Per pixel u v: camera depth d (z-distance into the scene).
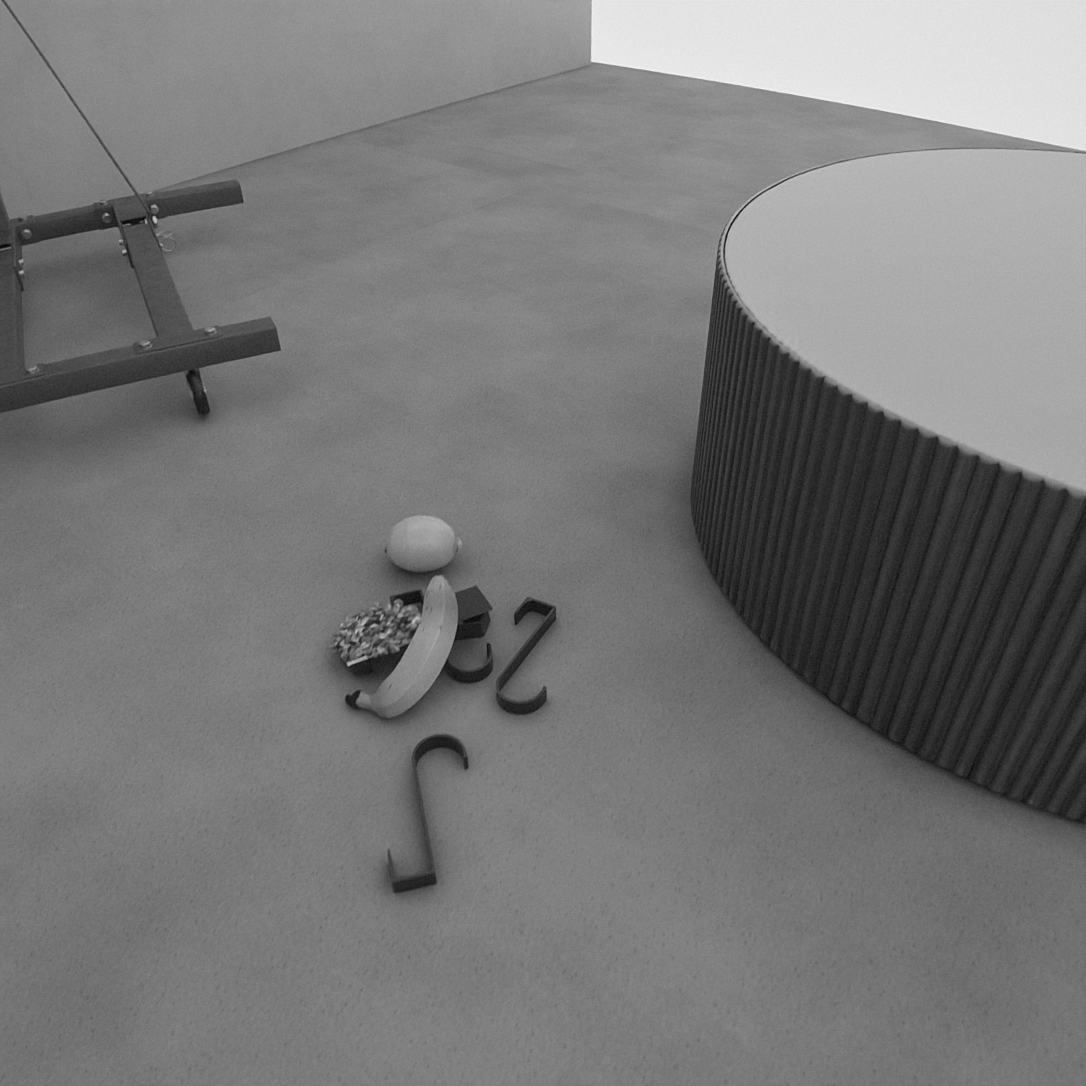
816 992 0.785
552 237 2.173
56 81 2.226
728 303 1.035
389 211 2.342
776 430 0.960
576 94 3.246
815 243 1.136
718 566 1.180
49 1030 0.771
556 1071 0.742
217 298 1.949
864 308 0.989
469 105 3.161
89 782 0.978
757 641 1.117
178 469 1.443
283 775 0.980
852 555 0.915
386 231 2.232
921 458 0.804
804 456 0.931
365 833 0.922
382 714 1.024
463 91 3.211
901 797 0.938
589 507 1.338
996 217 1.203
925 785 0.948
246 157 2.708
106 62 2.296
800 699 1.044
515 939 0.832
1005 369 0.879
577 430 1.504
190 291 1.982
